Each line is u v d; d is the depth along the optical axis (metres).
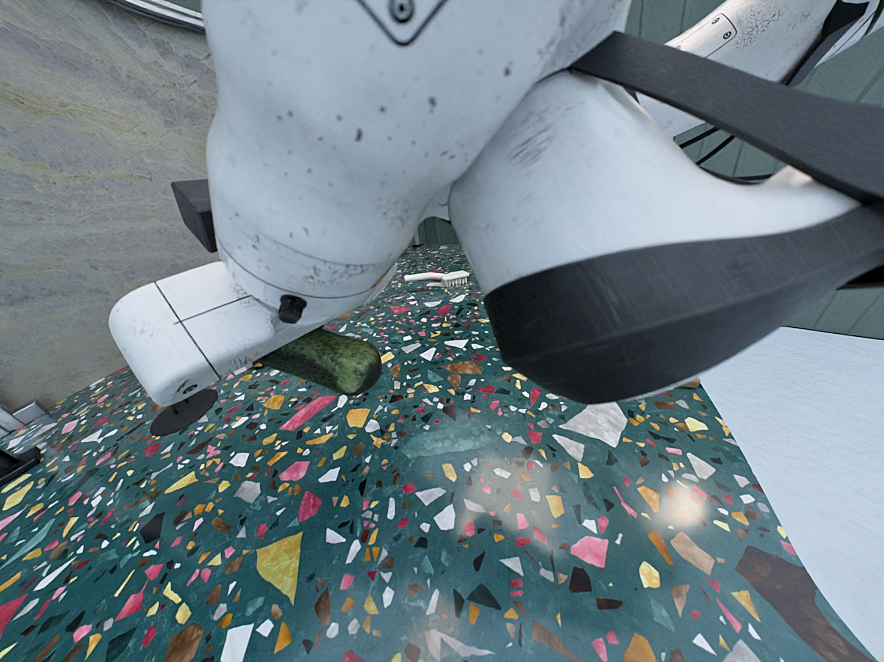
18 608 0.168
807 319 1.382
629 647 0.133
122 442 0.346
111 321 0.096
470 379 0.396
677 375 0.060
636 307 0.055
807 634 0.118
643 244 0.057
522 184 0.075
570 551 0.189
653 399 0.311
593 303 0.061
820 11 0.136
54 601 0.170
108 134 0.480
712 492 0.203
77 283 0.483
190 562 0.203
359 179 0.061
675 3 1.008
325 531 0.224
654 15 1.076
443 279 0.790
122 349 0.099
